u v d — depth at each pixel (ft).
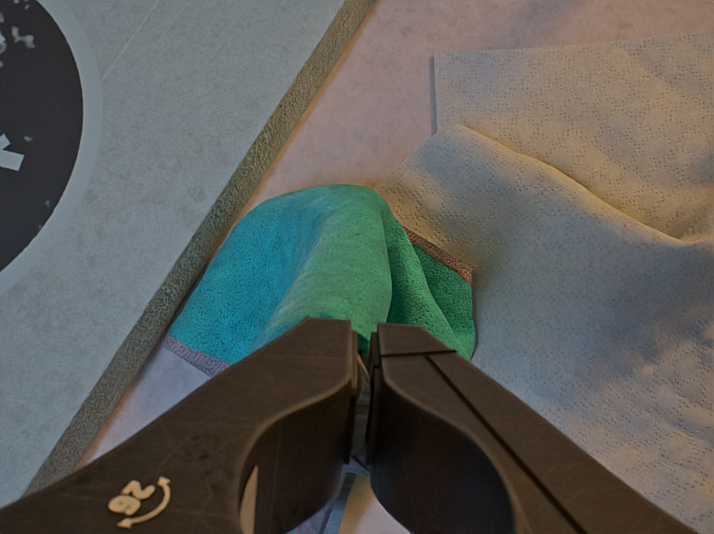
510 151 0.745
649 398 0.714
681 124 0.801
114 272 0.683
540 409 0.687
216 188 0.702
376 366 0.328
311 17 0.748
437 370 0.316
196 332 0.717
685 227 0.686
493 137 0.805
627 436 0.713
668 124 0.802
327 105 0.828
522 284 0.696
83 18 0.756
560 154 0.797
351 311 0.382
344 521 0.710
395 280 0.709
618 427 0.712
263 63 0.736
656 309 0.662
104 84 0.735
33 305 0.677
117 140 0.718
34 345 0.667
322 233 0.579
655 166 0.790
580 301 0.663
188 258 0.713
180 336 0.722
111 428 0.741
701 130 0.796
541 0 0.854
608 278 0.650
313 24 0.745
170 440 0.244
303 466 0.292
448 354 0.335
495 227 0.729
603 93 0.815
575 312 0.666
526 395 0.689
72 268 0.685
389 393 0.300
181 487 0.220
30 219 0.698
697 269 0.641
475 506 0.265
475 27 0.848
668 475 0.705
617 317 0.660
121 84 0.735
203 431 0.252
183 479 0.224
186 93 0.730
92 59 0.742
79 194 0.703
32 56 0.745
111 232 0.693
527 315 0.690
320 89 0.834
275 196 0.801
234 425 0.257
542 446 0.262
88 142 0.717
